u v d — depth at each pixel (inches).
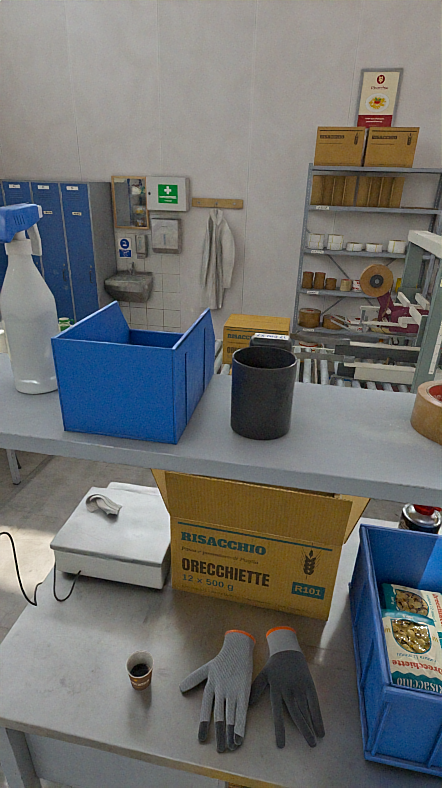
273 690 35.05
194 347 22.82
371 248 159.92
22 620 41.05
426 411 22.11
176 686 36.05
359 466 19.99
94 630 40.34
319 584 40.07
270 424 21.39
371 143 145.75
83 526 46.35
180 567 43.13
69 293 179.31
